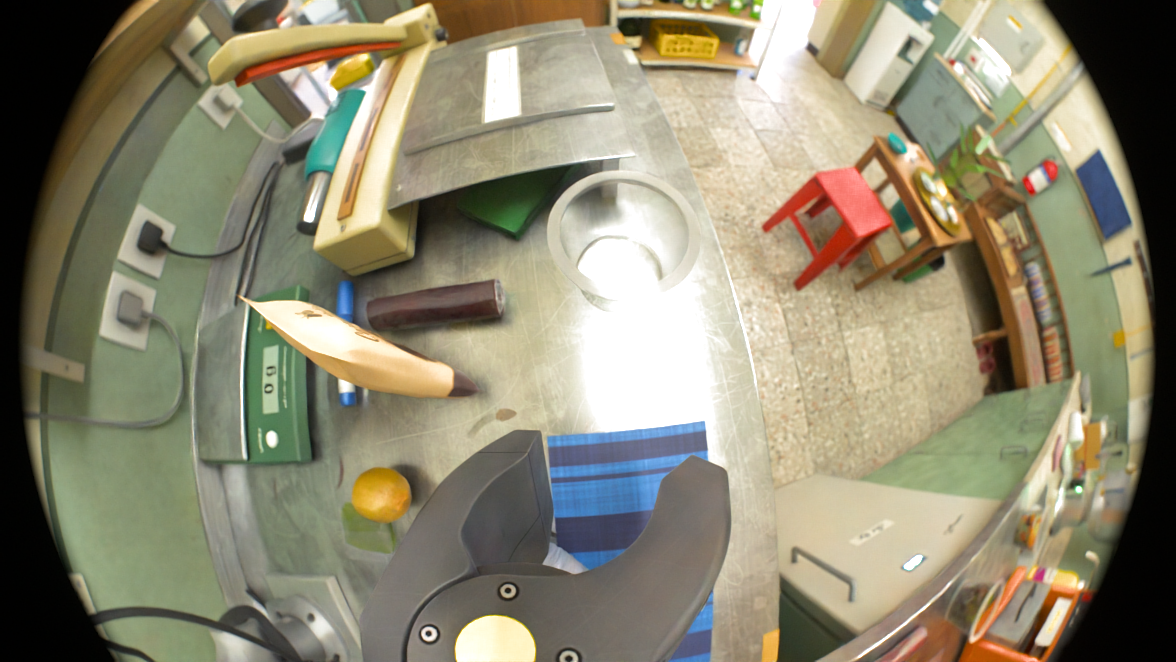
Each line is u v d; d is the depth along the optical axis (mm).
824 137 1423
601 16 1096
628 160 301
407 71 270
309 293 276
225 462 201
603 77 250
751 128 1425
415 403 253
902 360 1102
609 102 230
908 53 927
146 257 130
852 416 1066
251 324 236
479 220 284
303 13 920
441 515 83
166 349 177
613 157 224
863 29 1050
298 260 298
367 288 281
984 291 1154
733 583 208
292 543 220
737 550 215
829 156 1384
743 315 1184
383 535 219
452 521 81
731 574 210
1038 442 265
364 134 238
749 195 1313
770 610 197
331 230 215
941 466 621
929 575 223
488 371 257
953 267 1203
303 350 105
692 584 61
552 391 252
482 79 260
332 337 102
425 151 236
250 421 211
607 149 225
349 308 264
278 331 107
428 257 285
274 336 240
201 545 155
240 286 300
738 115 1451
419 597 56
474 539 86
